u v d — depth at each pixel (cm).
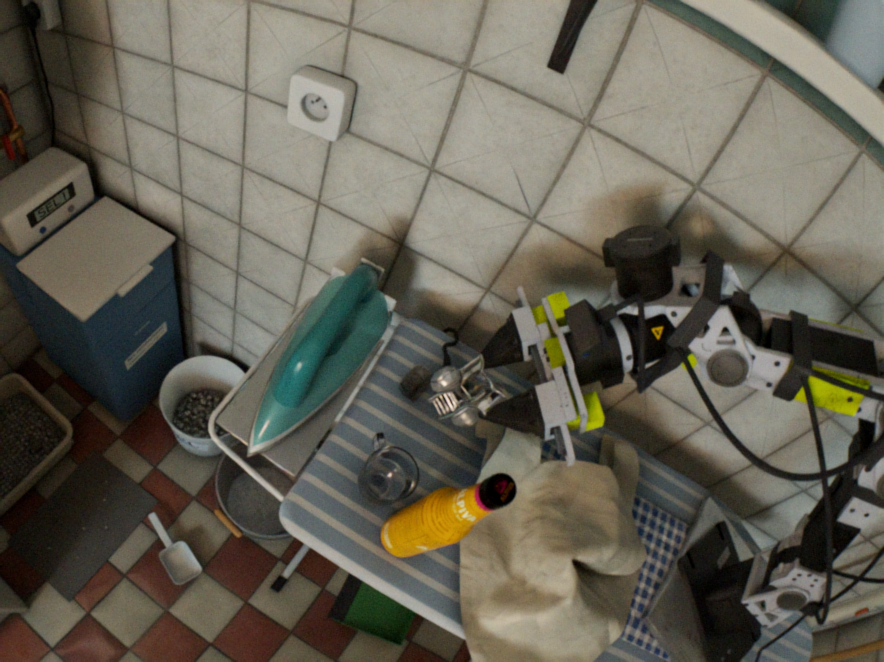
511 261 56.5
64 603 104.9
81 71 95.5
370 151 62.6
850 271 19.4
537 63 39.9
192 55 73.0
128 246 106.8
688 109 30.0
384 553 43.4
